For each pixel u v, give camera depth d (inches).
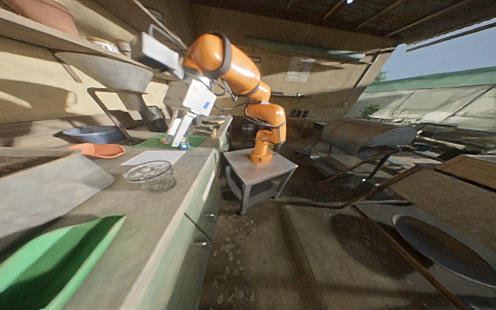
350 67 86.43
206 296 19.81
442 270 25.60
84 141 18.35
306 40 73.86
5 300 4.62
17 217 6.59
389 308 20.09
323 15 66.62
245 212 33.88
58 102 18.22
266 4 62.32
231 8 62.44
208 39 6.97
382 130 34.48
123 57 19.65
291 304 19.70
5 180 6.21
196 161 16.74
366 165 71.22
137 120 31.14
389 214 38.53
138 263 6.34
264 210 36.35
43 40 14.01
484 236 16.25
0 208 6.11
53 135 17.23
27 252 5.46
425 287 22.87
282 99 100.06
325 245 28.47
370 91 181.55
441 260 27.01
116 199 9.95
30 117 15.85
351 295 21.16
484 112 95.67
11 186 6.38
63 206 8.32
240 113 106.60
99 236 7.27
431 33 63.76
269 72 84.98
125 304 5.13
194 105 8.85
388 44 78.30
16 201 6.54
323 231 31.62
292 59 80.36
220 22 65.75
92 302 5.08
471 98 101.26
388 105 158.37
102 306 5.01
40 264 5.57
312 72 86.98
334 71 87.56
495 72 97.31
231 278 22.02
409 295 21.71
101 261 6.31
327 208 38.82
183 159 16.99
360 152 39.63
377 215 37.80
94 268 6.04
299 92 96.85
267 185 33.59
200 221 15.72
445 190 19.45
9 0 12.08
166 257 8.25
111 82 12.89
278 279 22.37
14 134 14.25
